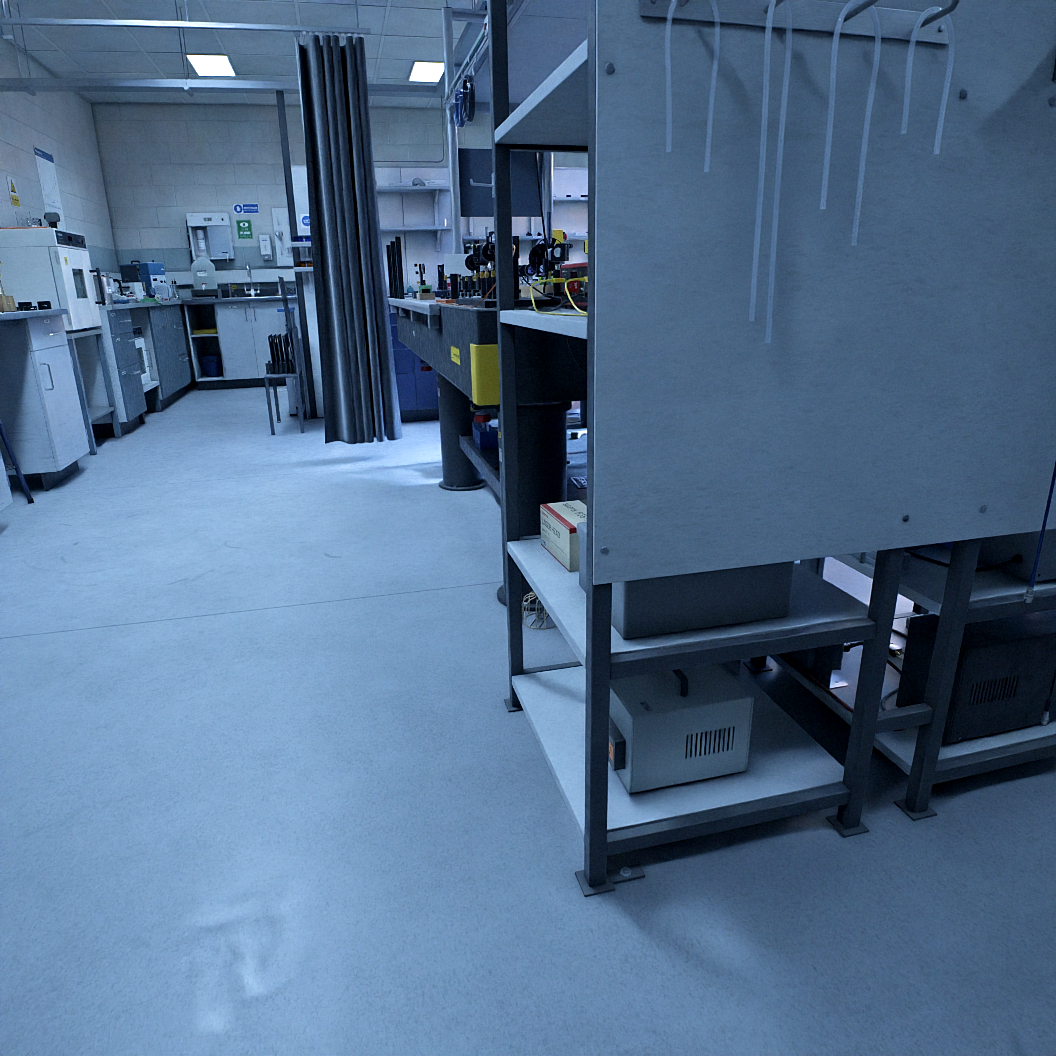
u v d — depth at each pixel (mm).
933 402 1055
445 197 5364
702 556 1039
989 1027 943
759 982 1023
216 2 4659
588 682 1080
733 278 922
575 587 1333
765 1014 976
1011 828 1296
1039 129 961
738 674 1662
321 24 5142
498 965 1061
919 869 1213
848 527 1087
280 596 2374
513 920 1138
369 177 3763
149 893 1196
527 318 1220
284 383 7660
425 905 1170
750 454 1007
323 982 1037
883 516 1097
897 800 1372
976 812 1340
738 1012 980
